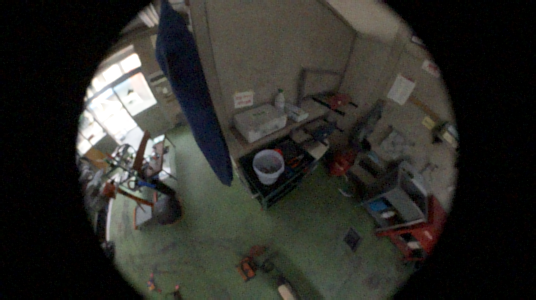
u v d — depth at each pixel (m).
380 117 0.855
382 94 0.764
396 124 0.759
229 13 0.231
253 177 0.820
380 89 0.756
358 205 1.172
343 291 0.569
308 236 1.088
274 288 0.697
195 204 1.303
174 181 1.507
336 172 1.474
